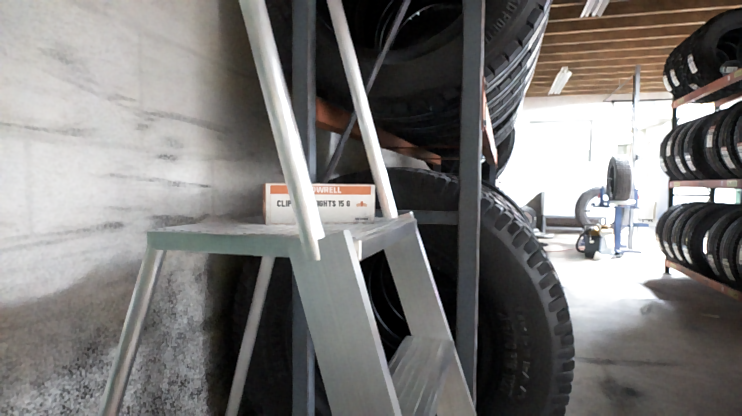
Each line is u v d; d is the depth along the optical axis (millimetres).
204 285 1099
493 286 931
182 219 1017
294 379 1010
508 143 2913
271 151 1399
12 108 660
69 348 757
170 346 990
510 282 920
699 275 3758
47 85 709
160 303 958
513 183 8699
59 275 737
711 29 3632
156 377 951
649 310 3176
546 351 911
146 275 517
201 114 1072
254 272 1074
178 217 1004
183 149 1015
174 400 1006
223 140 1158
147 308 527
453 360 756
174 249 508
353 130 1242
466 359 908
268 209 596
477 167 883
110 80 822
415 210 948
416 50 978
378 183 758
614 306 3273
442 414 771
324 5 1178
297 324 1001
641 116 8071
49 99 713
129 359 527
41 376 712
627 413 1722
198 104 1060
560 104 8410
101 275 814
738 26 3607
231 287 1208
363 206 629
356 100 761
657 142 11518
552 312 911
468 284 899
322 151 1794
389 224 627
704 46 3644
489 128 1377
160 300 957
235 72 1202
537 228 8625
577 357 2284
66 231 747
